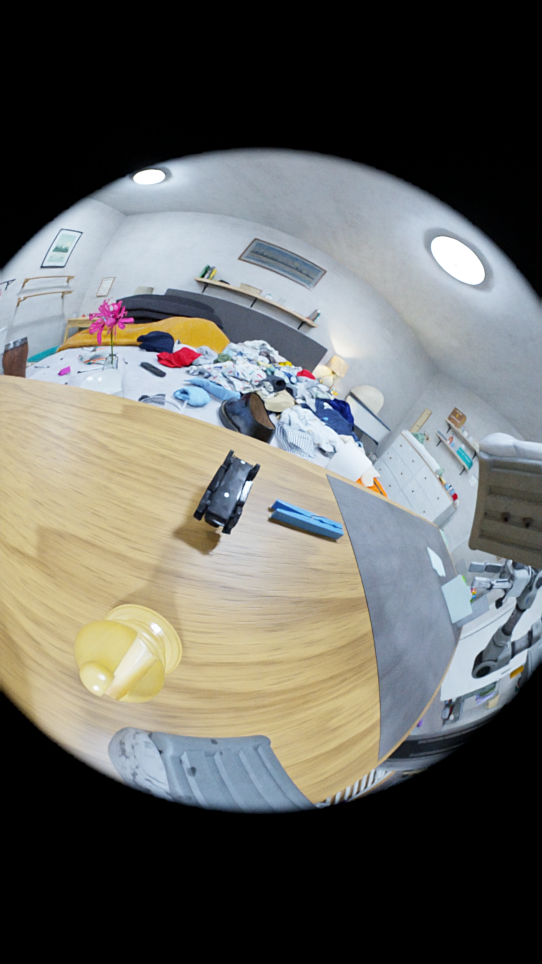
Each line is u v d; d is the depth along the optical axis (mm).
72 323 765
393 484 2184
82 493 83
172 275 1000
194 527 116
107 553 74
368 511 242
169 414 180
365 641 99
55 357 333
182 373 672
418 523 358
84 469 93
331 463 552
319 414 1078
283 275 1171
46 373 263
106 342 568
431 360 1733
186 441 165
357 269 902
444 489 1422
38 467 65
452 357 1105
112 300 967
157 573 84
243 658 69
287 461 222
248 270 1118
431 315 786
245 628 84
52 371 287
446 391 1718
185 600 82
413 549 249
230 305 1407
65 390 116
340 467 536
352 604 124
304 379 1321
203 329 946
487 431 1042
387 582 160
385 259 461
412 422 2442
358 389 2066
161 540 98
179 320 843
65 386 119
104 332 548
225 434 201
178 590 84
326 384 2058
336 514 199
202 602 85
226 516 105
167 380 575
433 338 1159
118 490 101
